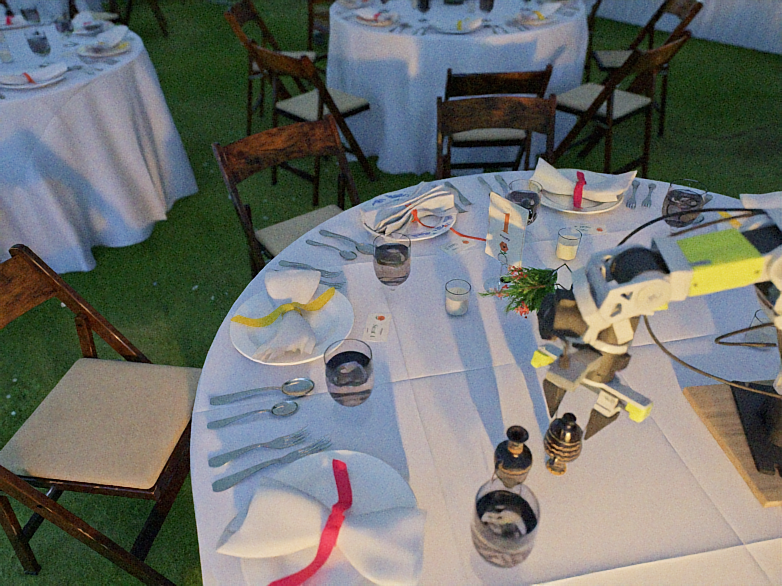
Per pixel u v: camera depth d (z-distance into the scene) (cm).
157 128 287.6
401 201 143.1
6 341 224.5
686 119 386.5
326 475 84.5
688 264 66.1
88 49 261.5
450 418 94.0
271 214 299.1
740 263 64.4
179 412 134.4
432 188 150.0
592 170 330.9
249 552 72.4
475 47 284.5
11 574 152.4
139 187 276.9
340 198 210.1
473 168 300.9
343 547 74.7
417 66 293.2
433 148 323.8
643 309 67.7
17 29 307.6
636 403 72.3
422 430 92.2
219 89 459.4
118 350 151.9
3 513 131.3
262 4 708.1
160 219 294.7
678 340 107.7
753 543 76.8
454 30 291.5
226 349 108.4
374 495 82.2
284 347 101.8
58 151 238.7
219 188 323.7
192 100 439.9
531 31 289.1
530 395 97.6
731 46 513.8
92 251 274.2
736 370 101.4
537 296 96.5
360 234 140.2
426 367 103.4
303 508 76.7
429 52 288.9
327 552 73.8
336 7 342.9
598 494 82.6
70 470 122.8
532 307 97.2
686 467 86.0
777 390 86.7
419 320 113.8
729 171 324.8
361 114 330.5
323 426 93.3
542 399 96.8
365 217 138.6
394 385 100.1
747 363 102.7
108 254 271.9
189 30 611.0
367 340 109.4
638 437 90.4
